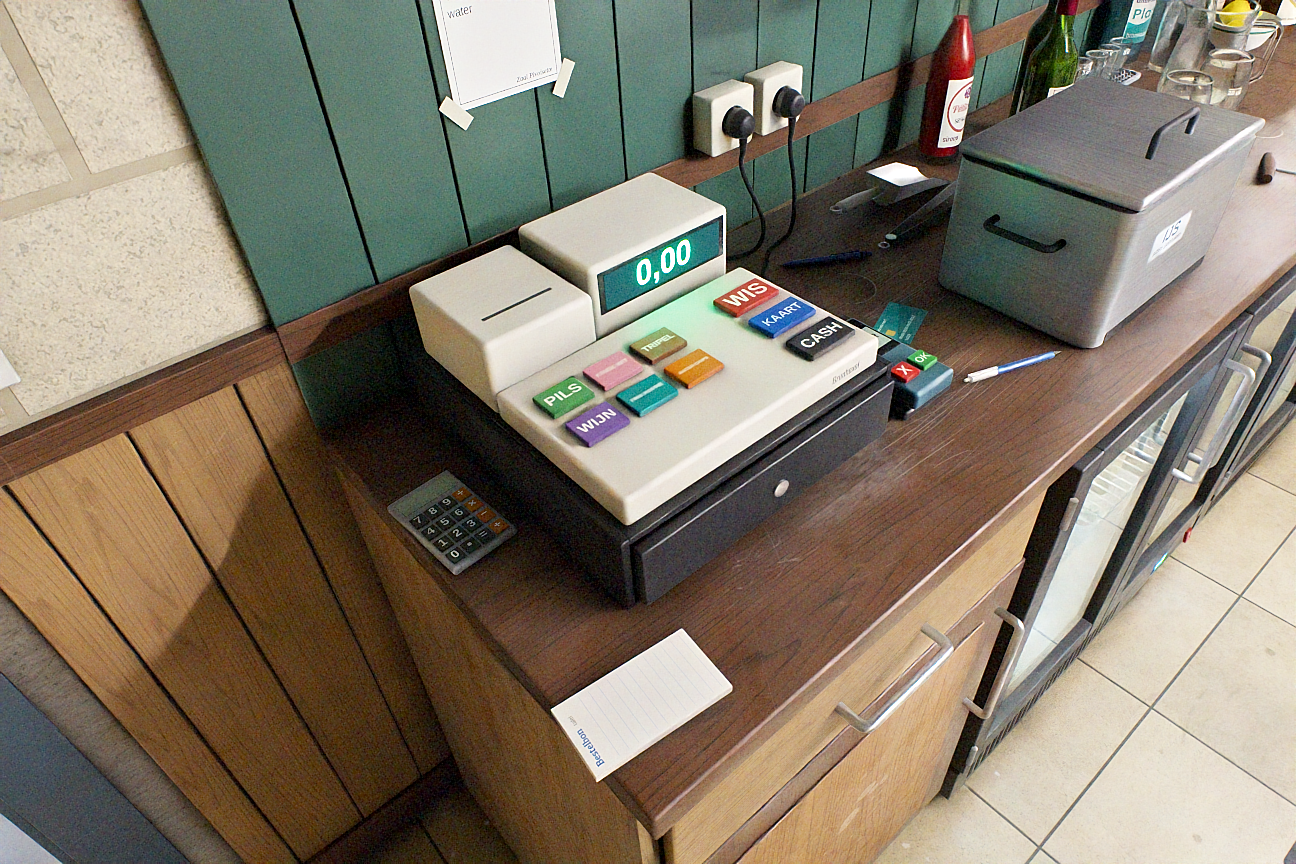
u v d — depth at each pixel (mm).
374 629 1279
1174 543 1872
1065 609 1688
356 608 1233
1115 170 994
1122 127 1082
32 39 694
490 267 937
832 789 978
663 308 958
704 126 1173
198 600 1049
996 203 1074
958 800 1556
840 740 915
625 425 807
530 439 839
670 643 775
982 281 1144
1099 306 1036
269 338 933
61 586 926
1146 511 1415
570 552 858
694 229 966
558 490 802
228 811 1262
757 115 1222
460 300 889
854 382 897
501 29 935
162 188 810
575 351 908
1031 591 1134
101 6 713
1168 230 1032
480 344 831
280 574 1113
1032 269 1078
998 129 1096
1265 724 1635
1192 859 1460
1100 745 1620
